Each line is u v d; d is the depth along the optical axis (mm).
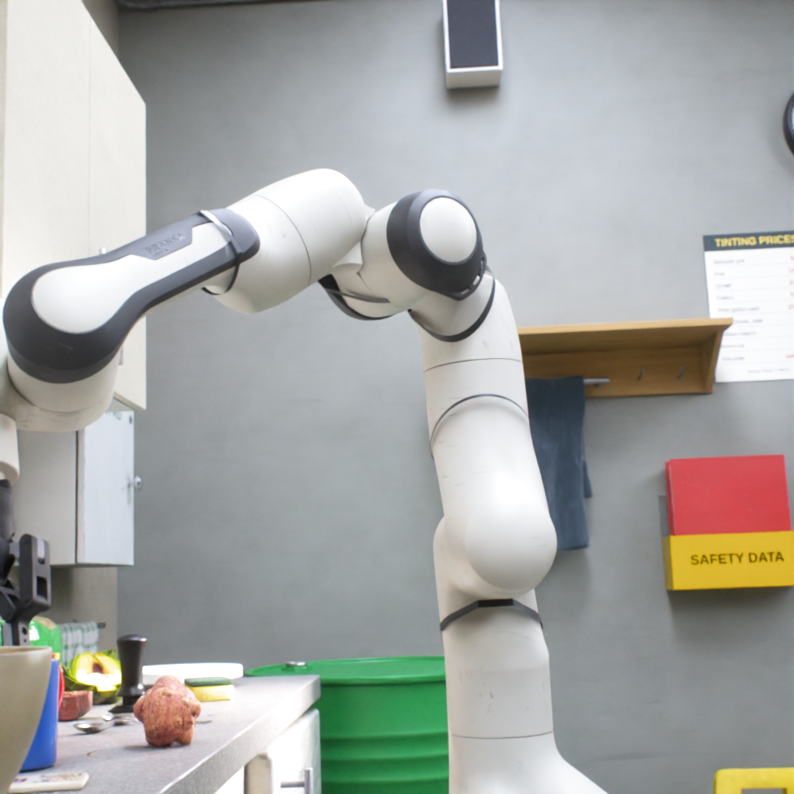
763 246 3010
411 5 3184
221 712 1472
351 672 2366
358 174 3110
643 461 2937
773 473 2824
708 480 2830
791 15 3116
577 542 2807
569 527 2821
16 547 914
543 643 1200
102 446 2375
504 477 1151
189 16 3216
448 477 1182
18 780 932
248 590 2939
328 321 3046
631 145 3080
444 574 1230
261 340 3047
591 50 3132
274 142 3139
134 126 2170
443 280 1151
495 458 1168
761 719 2815
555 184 3074
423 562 2926
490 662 1153
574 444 2856
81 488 2246
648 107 3095
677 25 3130
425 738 2107
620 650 2862
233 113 3160
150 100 3180
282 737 1628
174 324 3068
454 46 3039
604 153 3080
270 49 3185
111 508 2420
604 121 3095
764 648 2843
